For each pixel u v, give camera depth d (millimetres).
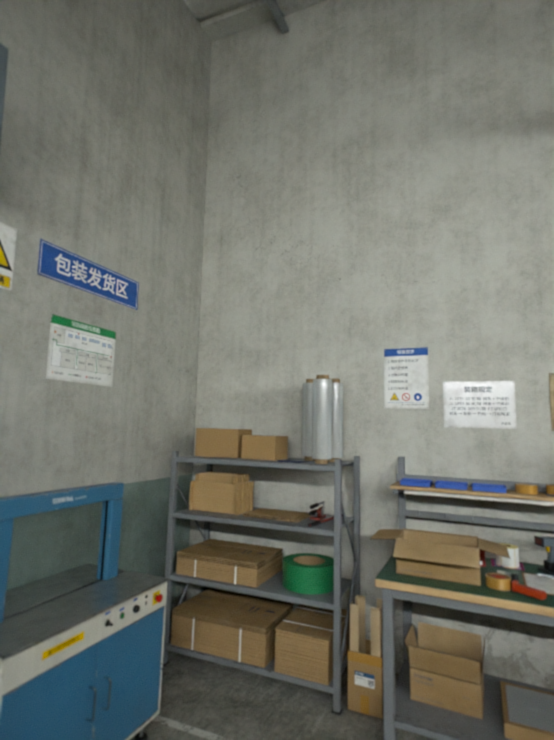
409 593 2311
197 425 3847
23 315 2431
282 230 3753
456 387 3079
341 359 3422
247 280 3827
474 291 3113
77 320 2754
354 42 3701
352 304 3440
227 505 3182
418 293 3258
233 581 2968
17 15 2467
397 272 3336
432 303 3212
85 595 2190
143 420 3268
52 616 1950
